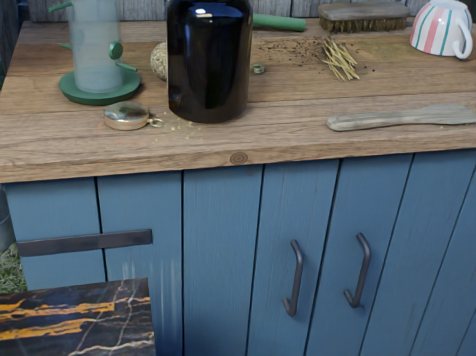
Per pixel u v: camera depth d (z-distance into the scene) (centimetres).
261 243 78.4
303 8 107.9
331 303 89.3
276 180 72.6
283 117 73.4
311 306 88.6
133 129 68.5
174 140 66.8
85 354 51.9
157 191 69.4
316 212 77.4
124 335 54.0
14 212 66.6
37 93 75.3
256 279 82.3
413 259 87.6
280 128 70.8
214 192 71.5
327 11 100.2
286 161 68.8
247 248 78.4
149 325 55.2
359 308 91.6
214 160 66.3
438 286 92.9
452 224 85.0
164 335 84.8
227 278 80.9
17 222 67.5
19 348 52.1
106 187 67.5
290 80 83.6
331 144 68.8
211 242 76.2
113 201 68.8
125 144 65.4
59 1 97.3
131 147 64.9
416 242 85.5
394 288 90.7
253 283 83.0
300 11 108.1
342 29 102.3
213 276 80.0
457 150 76.6
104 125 68.9
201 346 88.2
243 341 89.8
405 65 91.2
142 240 73.0
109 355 52.0
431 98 80.9
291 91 80.3
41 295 57.7
